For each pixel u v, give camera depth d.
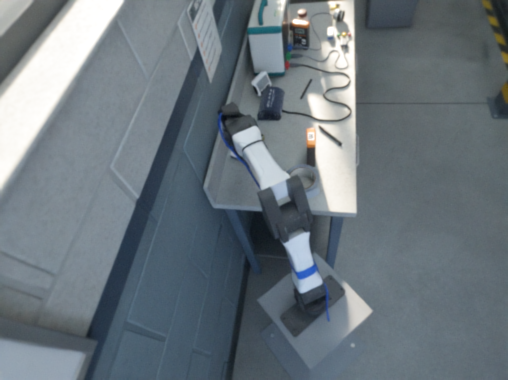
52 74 0.466
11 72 0.485
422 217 1.845
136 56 0.640
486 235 1.739
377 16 2.712
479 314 1.548
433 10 2.827
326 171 1.084
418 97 2.325
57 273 0.475
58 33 0.527
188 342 0.987
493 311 1.546
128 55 0.613
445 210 1.847
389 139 2.167
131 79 0.626
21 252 0.412
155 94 0.716
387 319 1.595
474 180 1.918
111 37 0.562
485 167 1.952
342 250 1.814
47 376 0.449
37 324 0.445
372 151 2.137
